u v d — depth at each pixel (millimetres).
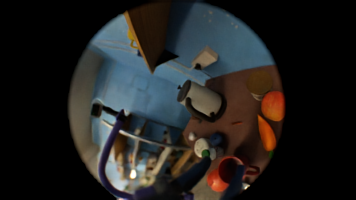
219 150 175
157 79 1087
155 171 844
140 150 1258
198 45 218
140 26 69
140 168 1366
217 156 155
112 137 160
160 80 1102
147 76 1034
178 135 1399
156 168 866
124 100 1007
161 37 188
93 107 126
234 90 235
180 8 67
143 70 969
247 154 102
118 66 848
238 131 168
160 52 293
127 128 1044
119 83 923
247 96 169
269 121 75
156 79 1082
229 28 79
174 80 940
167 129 1191
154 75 1060
